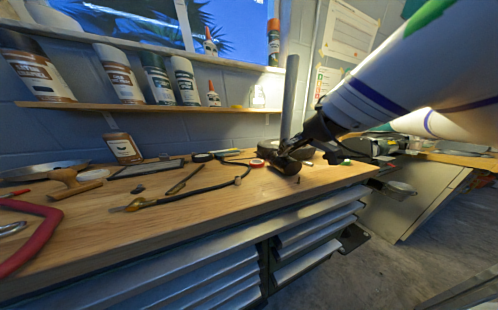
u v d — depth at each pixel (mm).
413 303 542
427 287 593
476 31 71
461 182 566
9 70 311
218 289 233
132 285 146
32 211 184
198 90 484
